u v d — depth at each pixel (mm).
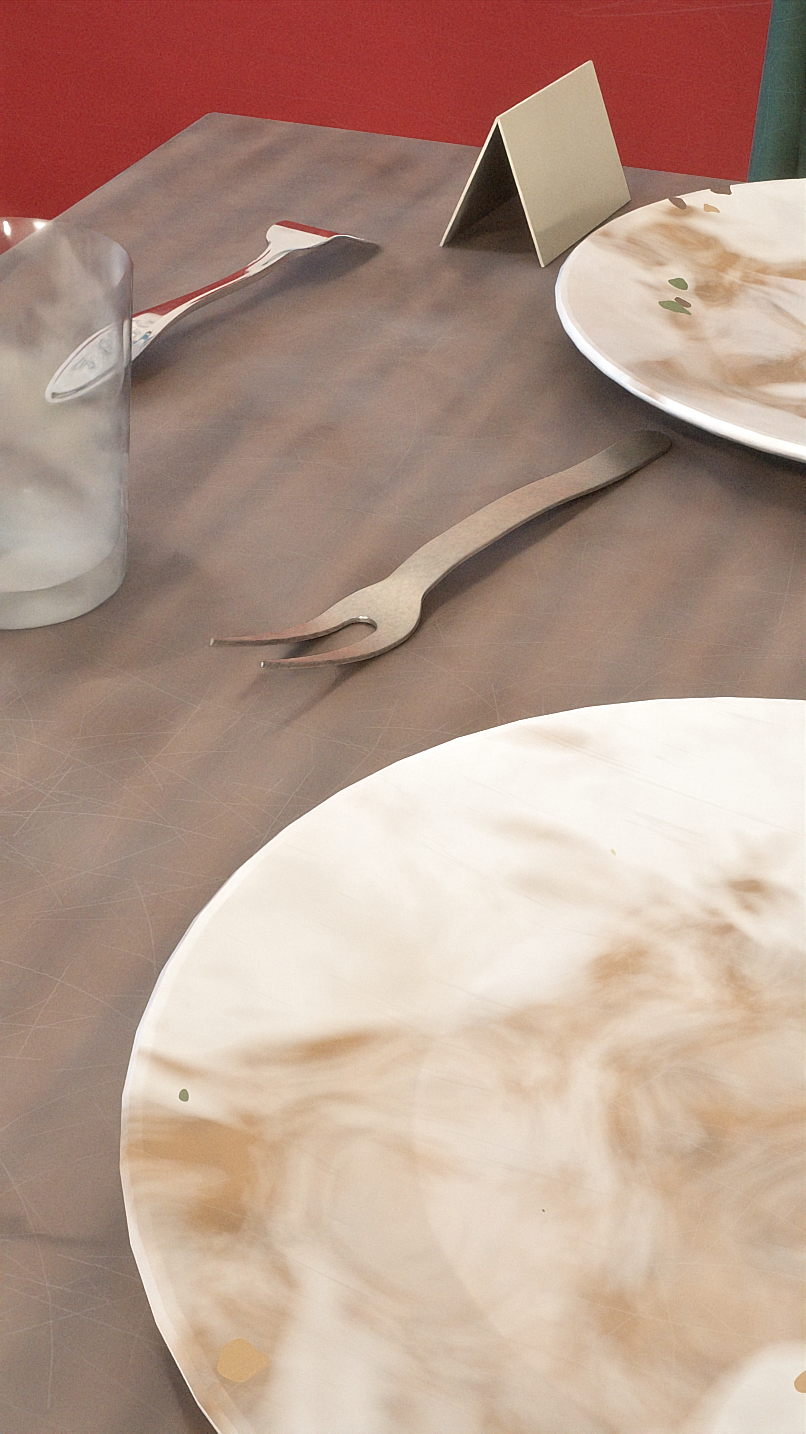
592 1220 363
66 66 1467
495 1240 359
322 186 850
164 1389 341
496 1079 393
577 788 460
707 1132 382
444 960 419
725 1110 387
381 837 440
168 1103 367
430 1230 360
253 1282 337
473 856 442
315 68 1397
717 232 768
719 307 725
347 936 417
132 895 451
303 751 500
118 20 1432
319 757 498
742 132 1311
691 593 569
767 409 642
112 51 1447
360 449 642
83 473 624
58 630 546
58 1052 409
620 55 1314
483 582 572
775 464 639
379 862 434
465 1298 347
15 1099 397
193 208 825
